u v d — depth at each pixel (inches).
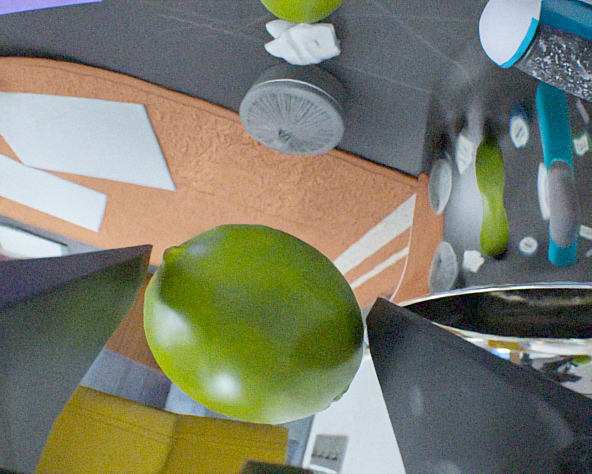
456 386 3.74
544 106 8.63
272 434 15.46
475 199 8.45
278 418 4.92
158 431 12.20
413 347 4.46
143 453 12.01
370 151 16.90
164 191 22.76
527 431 2.92
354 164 17.64
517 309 12.91
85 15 13.42
